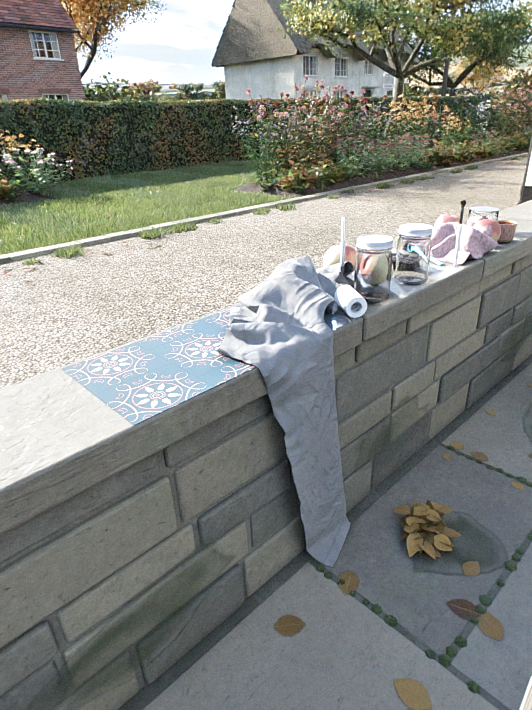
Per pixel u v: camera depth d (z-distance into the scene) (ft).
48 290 8.733
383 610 3.241
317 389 2.939
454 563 3.554
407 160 22.070
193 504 2.656
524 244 4.757
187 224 13.183
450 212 13.889
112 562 2.346
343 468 3.726
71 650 2.359
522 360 6.219
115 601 2.461
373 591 3.372
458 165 24.659
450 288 3.881
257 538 3.205
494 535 3.773
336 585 3.427
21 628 2.094
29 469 1.858
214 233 12.527
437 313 4.041
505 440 4.845
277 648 3.037
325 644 3.049
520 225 5.343
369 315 3.162
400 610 3.236
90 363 2.653
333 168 19.651
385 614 3.221
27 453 1.949
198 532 2.788
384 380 3.785
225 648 3.049
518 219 5.628
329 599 3.330
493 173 21.611
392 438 4.209
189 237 12.213
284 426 2.813
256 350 2.640
